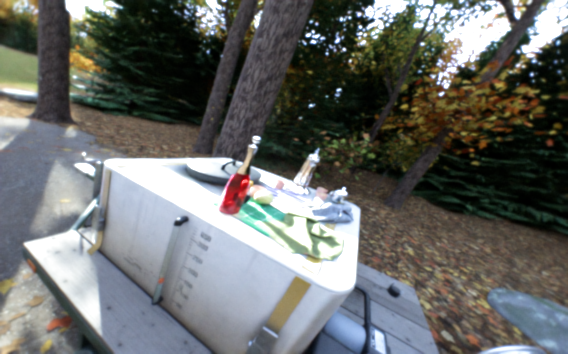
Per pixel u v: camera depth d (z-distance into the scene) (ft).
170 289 1.974
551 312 5.017
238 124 6.830
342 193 3.024
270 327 1.450
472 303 5.668
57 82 12.675
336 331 2.058
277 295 1.392
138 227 2.072
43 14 11.088
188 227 1.714
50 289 2.113
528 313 5.204
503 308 5.537
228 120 6.911
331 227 2.128
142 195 1.955
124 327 1.809
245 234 1.553
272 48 6.080
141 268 2.165
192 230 1.696
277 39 6.011
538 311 5.134
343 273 1.397
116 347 1.654
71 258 2.352
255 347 1.456
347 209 2.726
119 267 2.408
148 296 2.154
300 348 1.443
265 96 6.738
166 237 1.878
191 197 1.946
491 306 5.767
